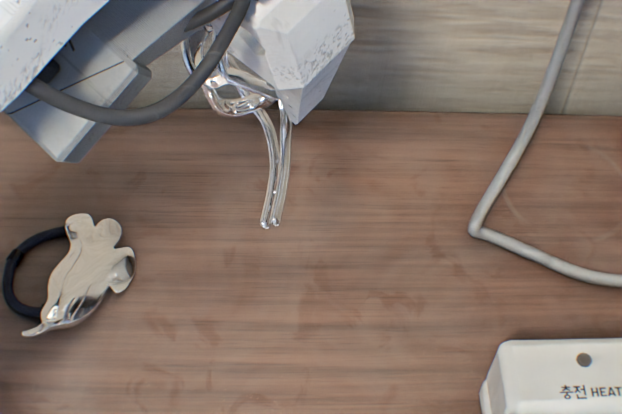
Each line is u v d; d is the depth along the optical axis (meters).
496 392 0.483
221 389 0.515
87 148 0.334
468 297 0.556
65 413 0.502
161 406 0.508
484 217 0.568
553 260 0.565
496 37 0.607
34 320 0.530
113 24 0.326
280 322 0.539
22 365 0.515
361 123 0.620
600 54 0.620
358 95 0.638
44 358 0.518
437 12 0.591
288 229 0.573
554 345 0.480
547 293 0.560
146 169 0.590
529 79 0.634
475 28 0.601
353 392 0.519
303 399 0.515
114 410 0.505
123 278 0.544
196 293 0.546
